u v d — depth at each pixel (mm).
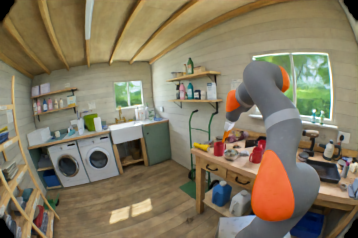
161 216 1279
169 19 1219
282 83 364
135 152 2476
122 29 1248
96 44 1424
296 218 183
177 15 1099
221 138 1244
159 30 1425
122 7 836
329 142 498
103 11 795
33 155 1153
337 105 458
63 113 1874
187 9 976
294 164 220
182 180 2036
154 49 2164
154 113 2927
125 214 1263
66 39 960
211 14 1146
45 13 333
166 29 1482
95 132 1863
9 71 468
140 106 2883
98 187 1750
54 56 1170
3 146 270
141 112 2741
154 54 2431
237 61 1242
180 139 2405
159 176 2185
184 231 1038
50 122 1695
